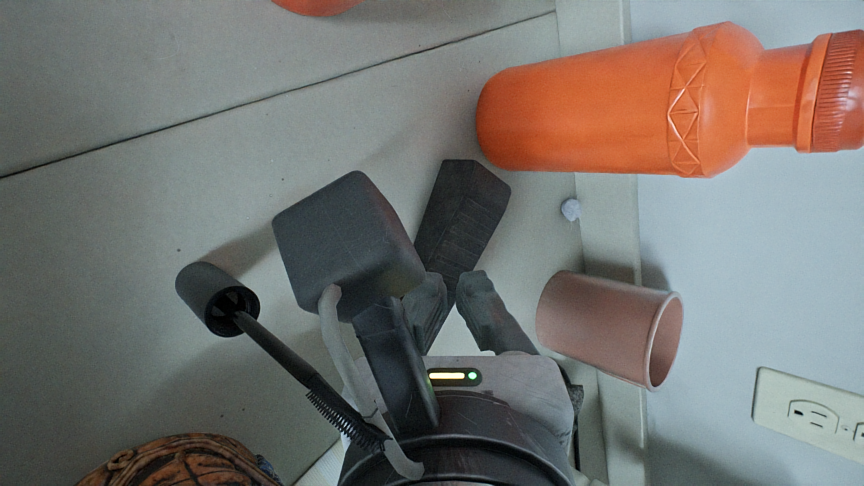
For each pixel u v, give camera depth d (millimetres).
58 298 138
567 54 318
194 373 171
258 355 189
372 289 82
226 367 180
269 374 194
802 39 236
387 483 95
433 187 248
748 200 294
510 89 244
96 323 146
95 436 151
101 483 133
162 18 146
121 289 149
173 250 159
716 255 329
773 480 391
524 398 120
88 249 141
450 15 238
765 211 290
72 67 132
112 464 138
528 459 99
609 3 281
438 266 236
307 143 190
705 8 260
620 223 356
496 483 91
